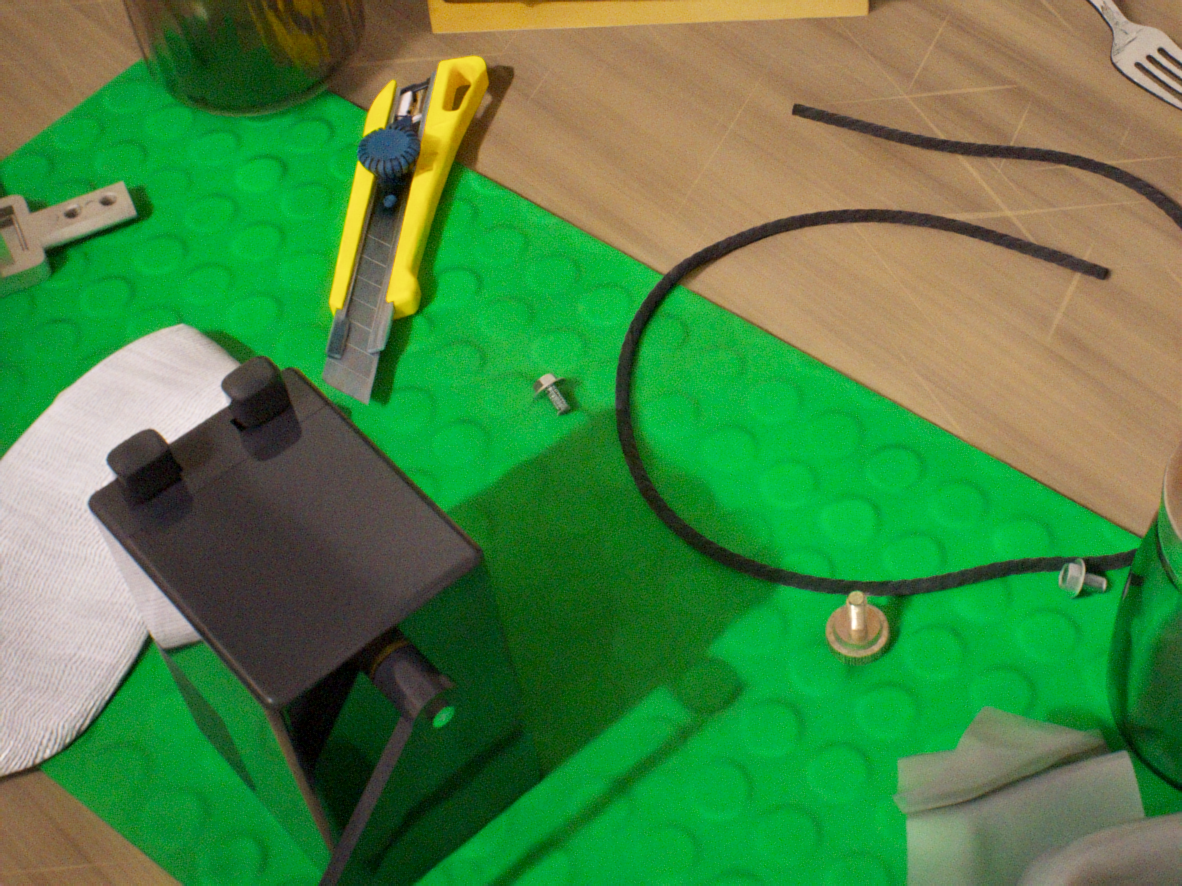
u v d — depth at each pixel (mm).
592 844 621
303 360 749
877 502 699
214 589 542
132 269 781
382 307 750
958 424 725
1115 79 837
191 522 557
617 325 754
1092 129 818
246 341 755
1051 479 708
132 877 623
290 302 767
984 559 683
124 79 851
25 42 874
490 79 849
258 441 574
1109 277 767
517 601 678
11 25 881
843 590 672
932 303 762
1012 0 870
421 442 722
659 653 663
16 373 749
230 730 593
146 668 666
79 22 881
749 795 630
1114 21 844
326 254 782
